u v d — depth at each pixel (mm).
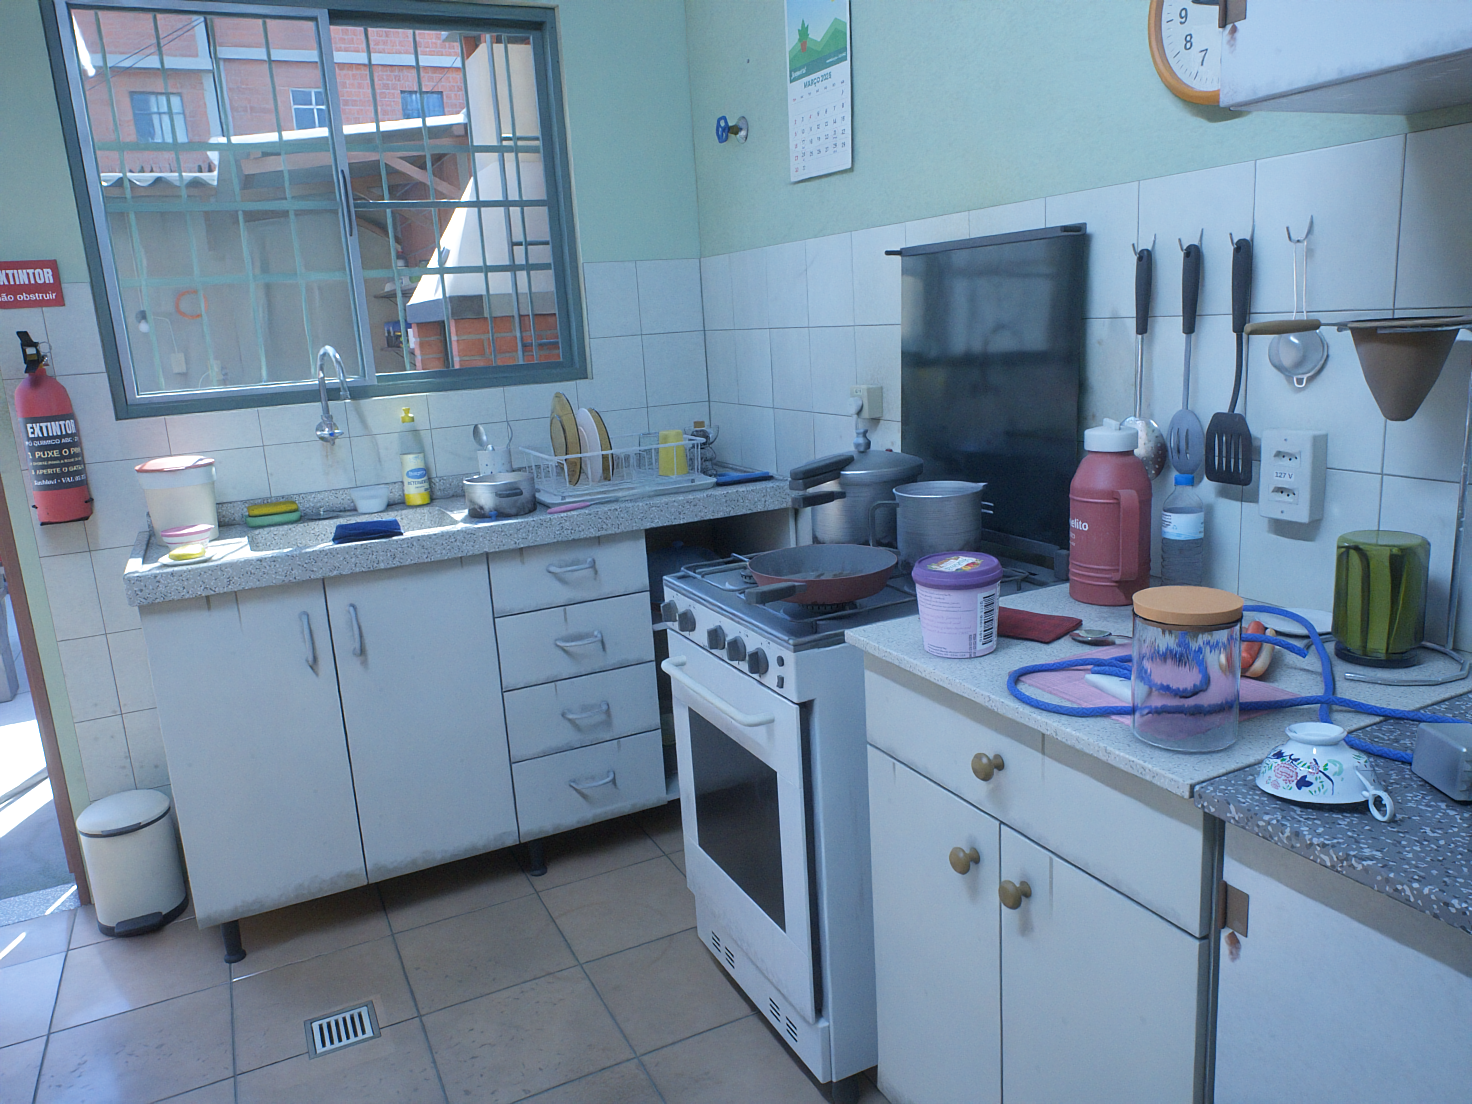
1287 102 1094
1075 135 1698
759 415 2811
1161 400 1613
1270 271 1418
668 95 2888
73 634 2477
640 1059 1930
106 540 2474
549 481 2756
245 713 2188
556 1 2720
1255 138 1419
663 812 2883
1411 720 1081
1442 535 1268
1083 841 1157
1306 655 1208
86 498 2369
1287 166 1374
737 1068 1890
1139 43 1562
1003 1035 1347
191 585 2072
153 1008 2169
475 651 2379
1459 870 807
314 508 2645
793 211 2520
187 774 2159
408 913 2462
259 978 2247
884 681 1476
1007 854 1283
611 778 2538
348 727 2284
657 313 2969
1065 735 1117
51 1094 1935
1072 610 1526
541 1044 1986
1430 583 1289
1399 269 1266
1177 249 1546
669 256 2965
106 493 2458
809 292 2490
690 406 3060
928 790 1418
